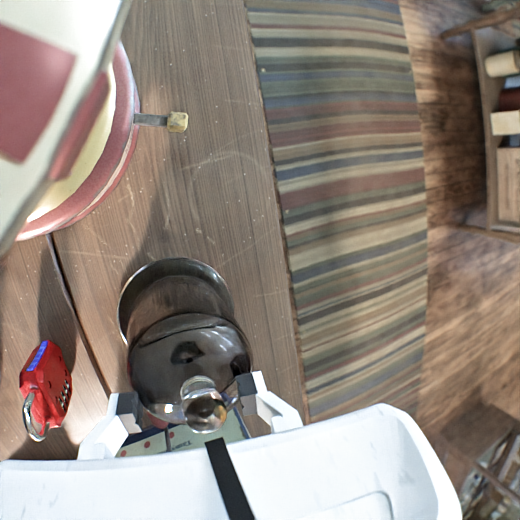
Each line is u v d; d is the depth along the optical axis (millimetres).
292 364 322
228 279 276
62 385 215
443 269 1497
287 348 315
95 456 115
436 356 1657
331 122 1092
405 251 1357
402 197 1284
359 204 1211
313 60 1015
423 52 1177
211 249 265
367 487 94
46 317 227
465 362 1821
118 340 253
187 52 221
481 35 1040
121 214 233
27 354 226
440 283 1512
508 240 1191
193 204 251
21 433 235
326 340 1304
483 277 1672
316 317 1256
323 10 980
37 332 226
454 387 1848
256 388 155
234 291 281
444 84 1256
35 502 85
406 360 1544
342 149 1132
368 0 1028
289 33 962
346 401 1448
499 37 1089
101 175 176
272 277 291
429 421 1837
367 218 1239
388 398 1571
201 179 249
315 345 1289
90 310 239
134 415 143
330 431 119
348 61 1061
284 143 1050
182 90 227
